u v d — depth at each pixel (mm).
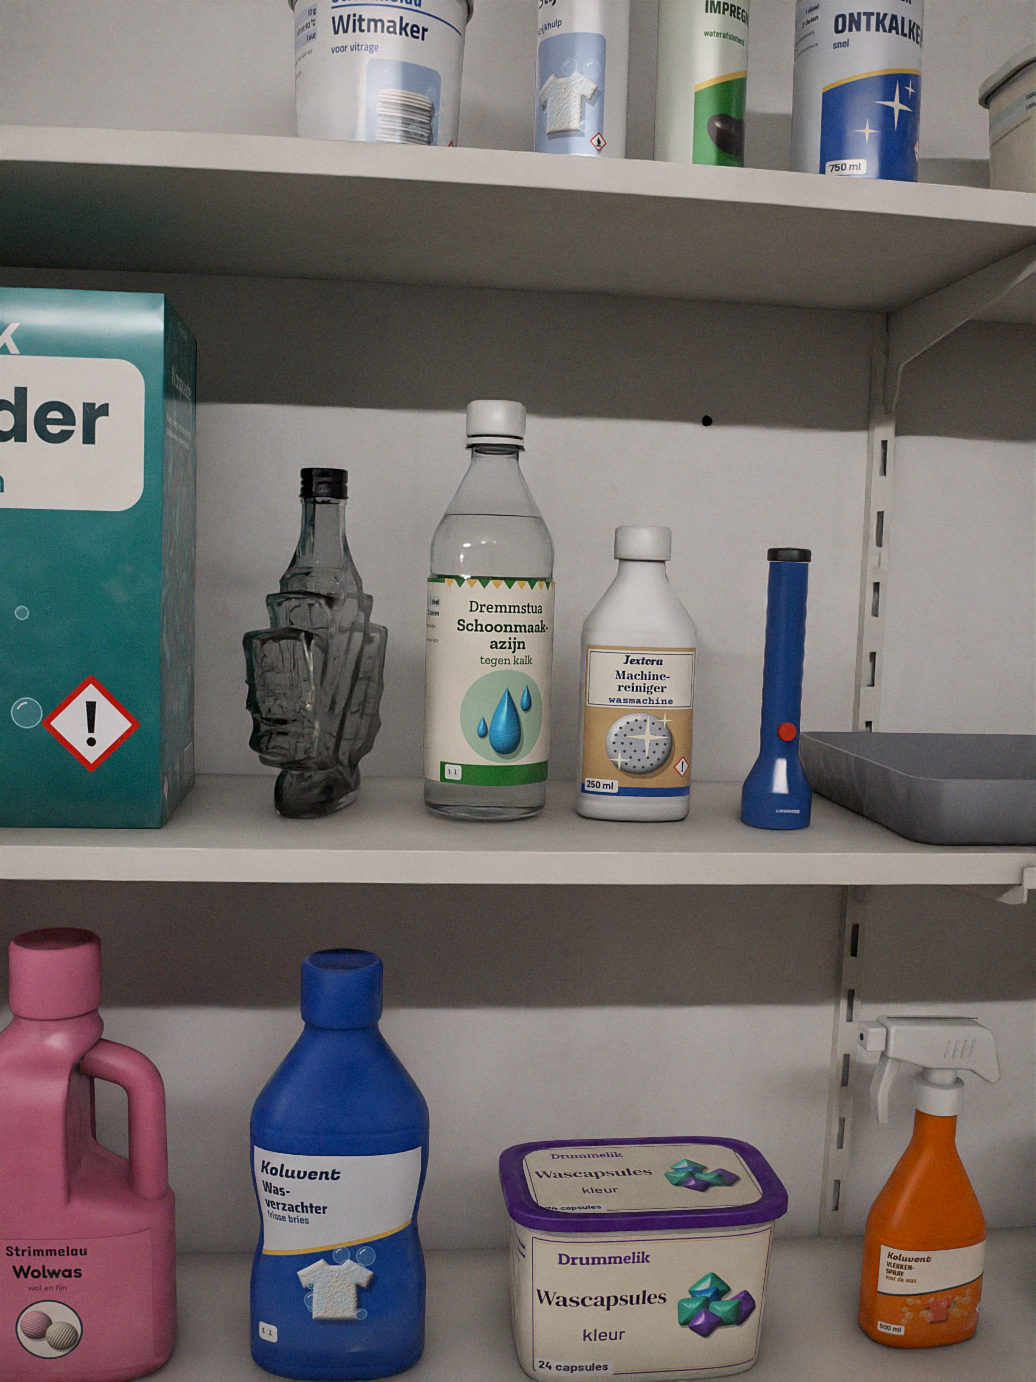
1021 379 924
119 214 696
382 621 892
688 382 897
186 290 854
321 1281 757
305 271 826
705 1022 948
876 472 907
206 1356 787
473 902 920
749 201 641
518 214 679
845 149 719
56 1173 730
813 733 897
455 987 925
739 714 926
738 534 913
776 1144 965
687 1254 767
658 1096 950
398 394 877
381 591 889
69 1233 735
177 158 609
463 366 879
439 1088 931
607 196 640
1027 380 924
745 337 898
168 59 837
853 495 919
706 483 906
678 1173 817
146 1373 760
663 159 739
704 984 945
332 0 682
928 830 705
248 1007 910
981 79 897
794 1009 955
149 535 670
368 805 778
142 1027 903
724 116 727
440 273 822
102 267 825
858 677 926
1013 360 921
